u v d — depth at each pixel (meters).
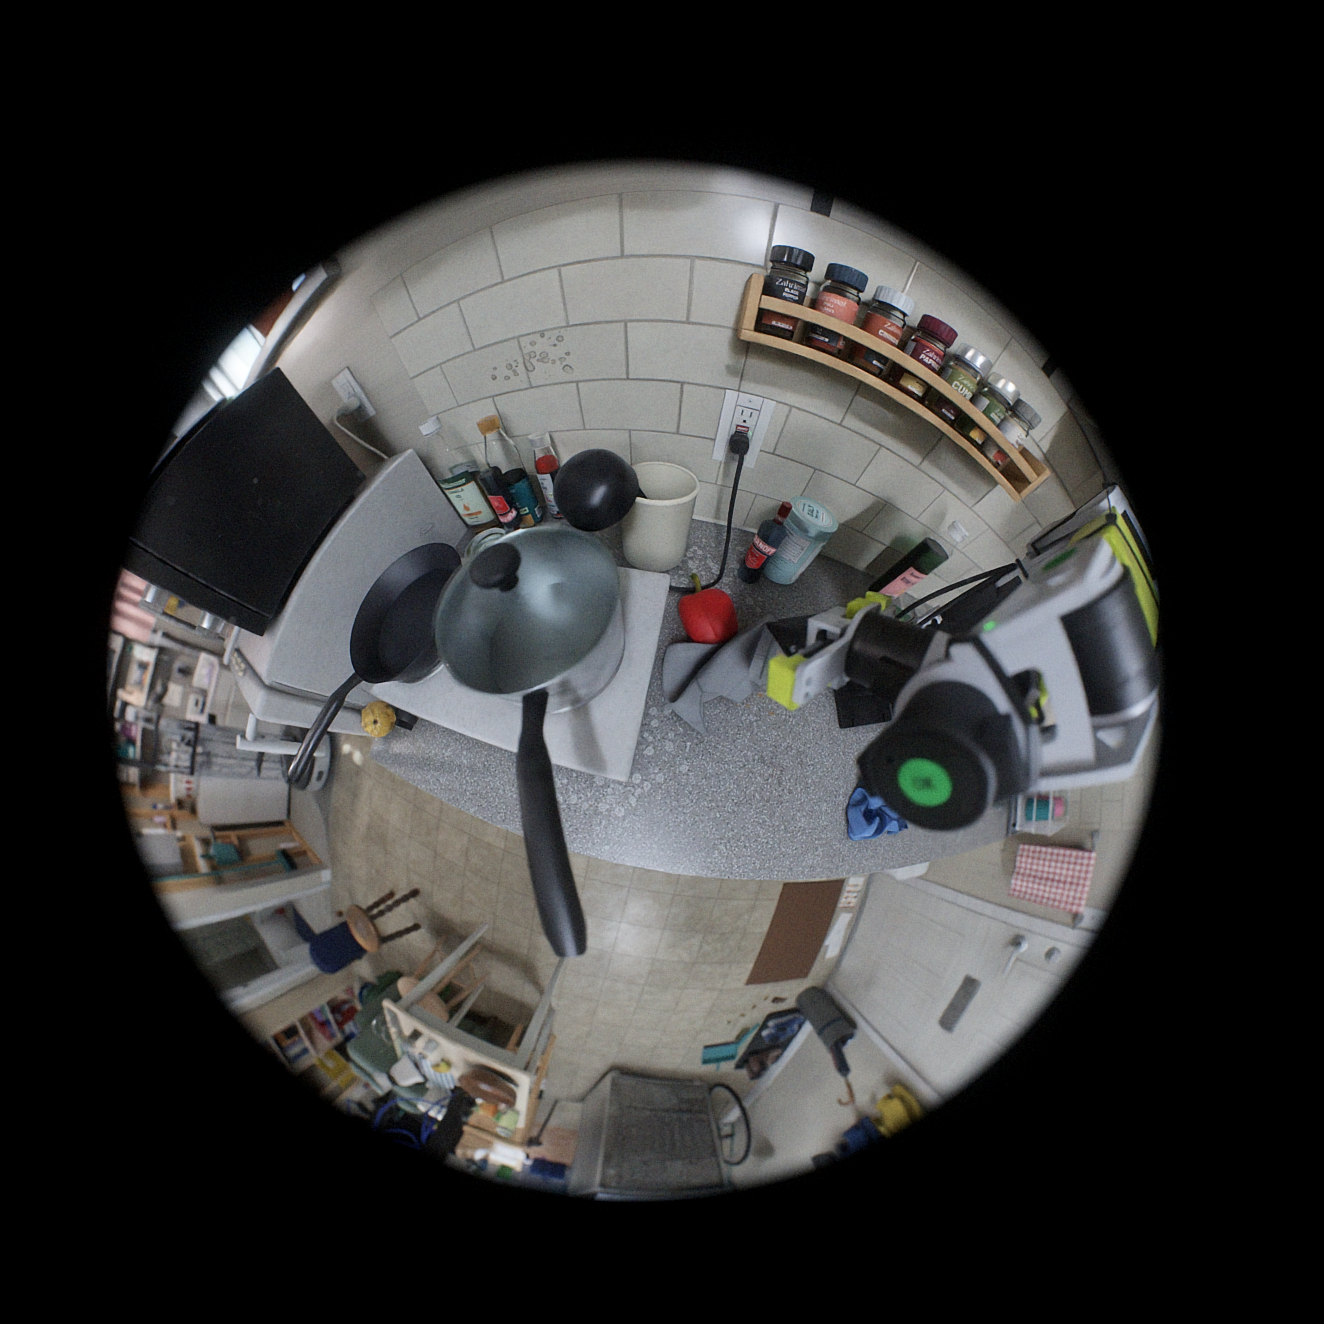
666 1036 0.657
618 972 0.841
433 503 0.366
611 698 0.260
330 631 0.240
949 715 0.053
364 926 0.523
